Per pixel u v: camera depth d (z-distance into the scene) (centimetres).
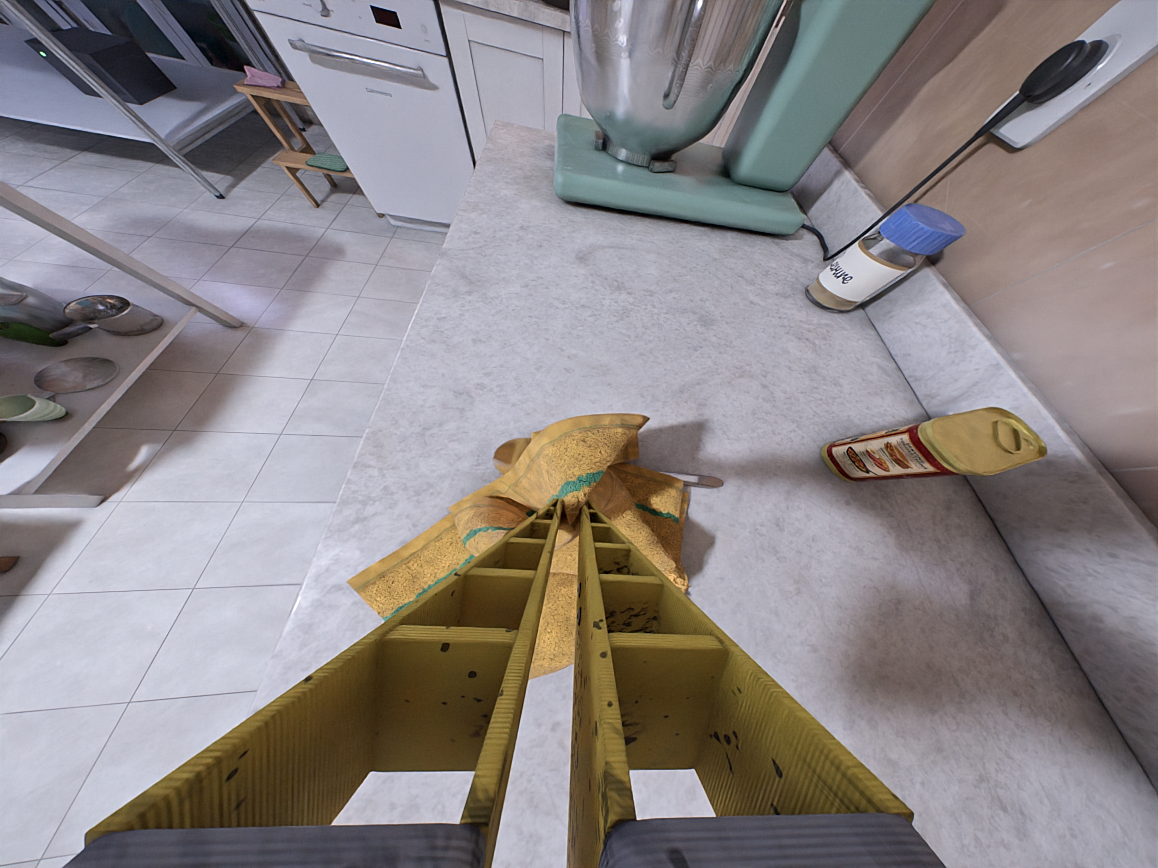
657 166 36.4
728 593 19.0
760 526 21.5
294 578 80.7
